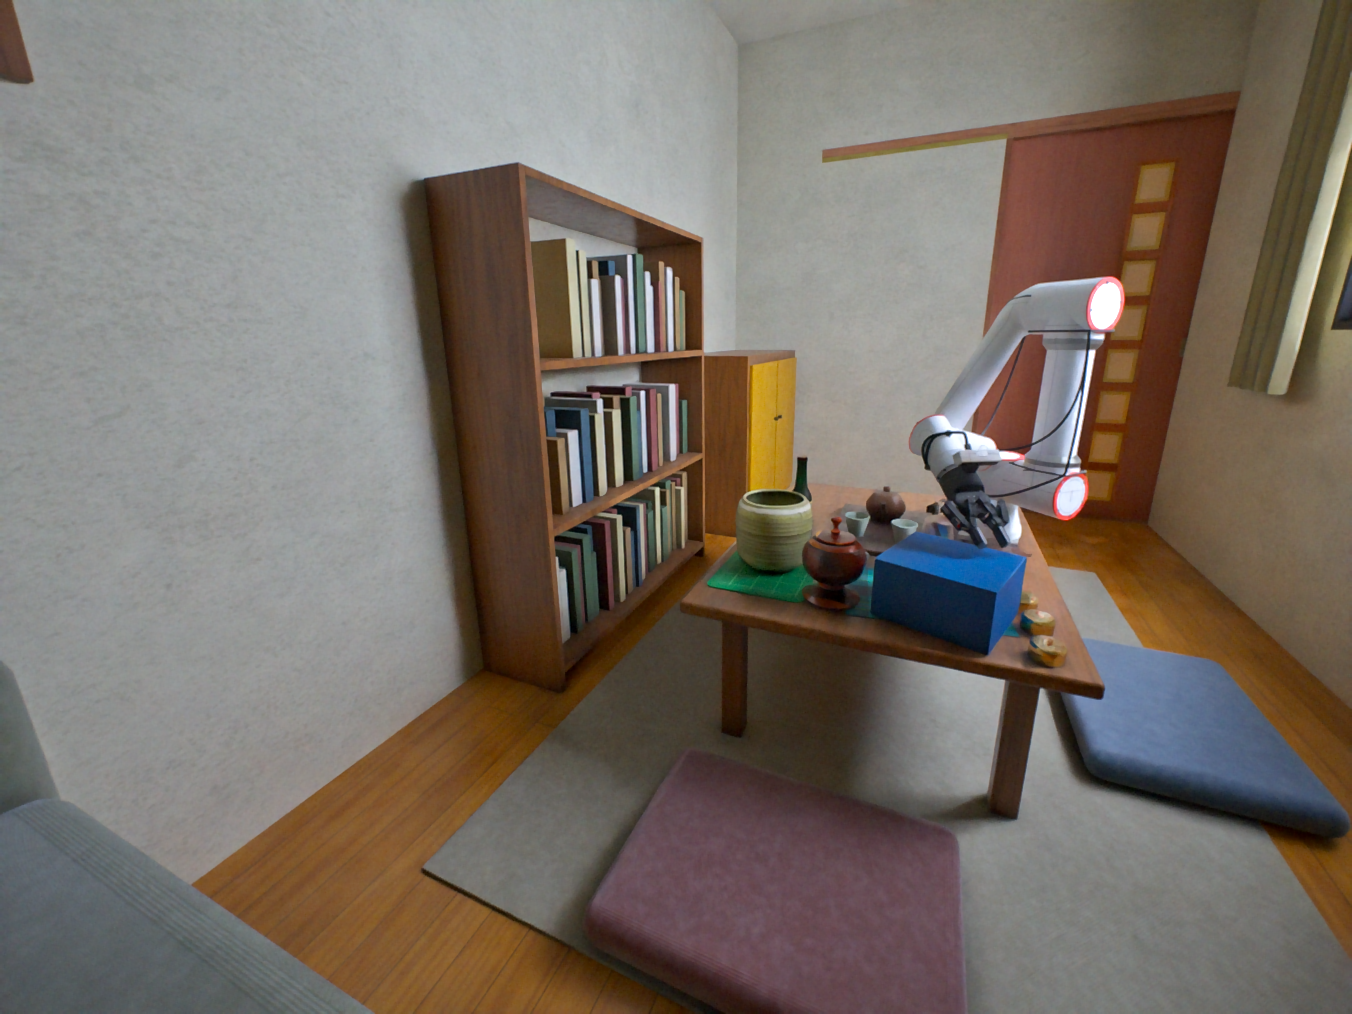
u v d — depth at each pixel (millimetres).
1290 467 1649
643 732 1275
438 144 1253
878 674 1483
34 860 549
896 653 981
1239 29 2127
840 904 820
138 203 799
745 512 1236
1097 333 1180
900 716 1319
